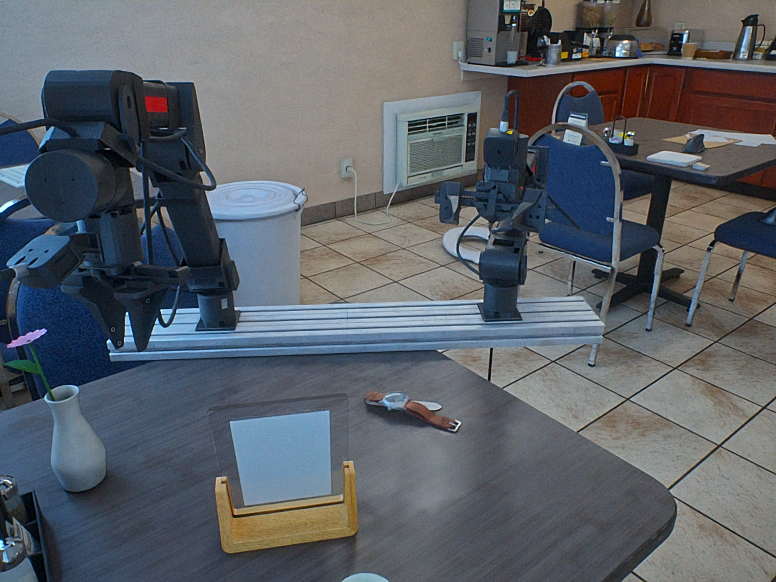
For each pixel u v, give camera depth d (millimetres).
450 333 1102
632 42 4651
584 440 888
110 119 581
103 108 574
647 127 3042
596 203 2266
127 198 620
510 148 881
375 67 3940
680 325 2772
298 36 3543
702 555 1627
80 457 771
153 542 721
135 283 626
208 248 980
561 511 765
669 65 4728
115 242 615
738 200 4488
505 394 991
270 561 697
